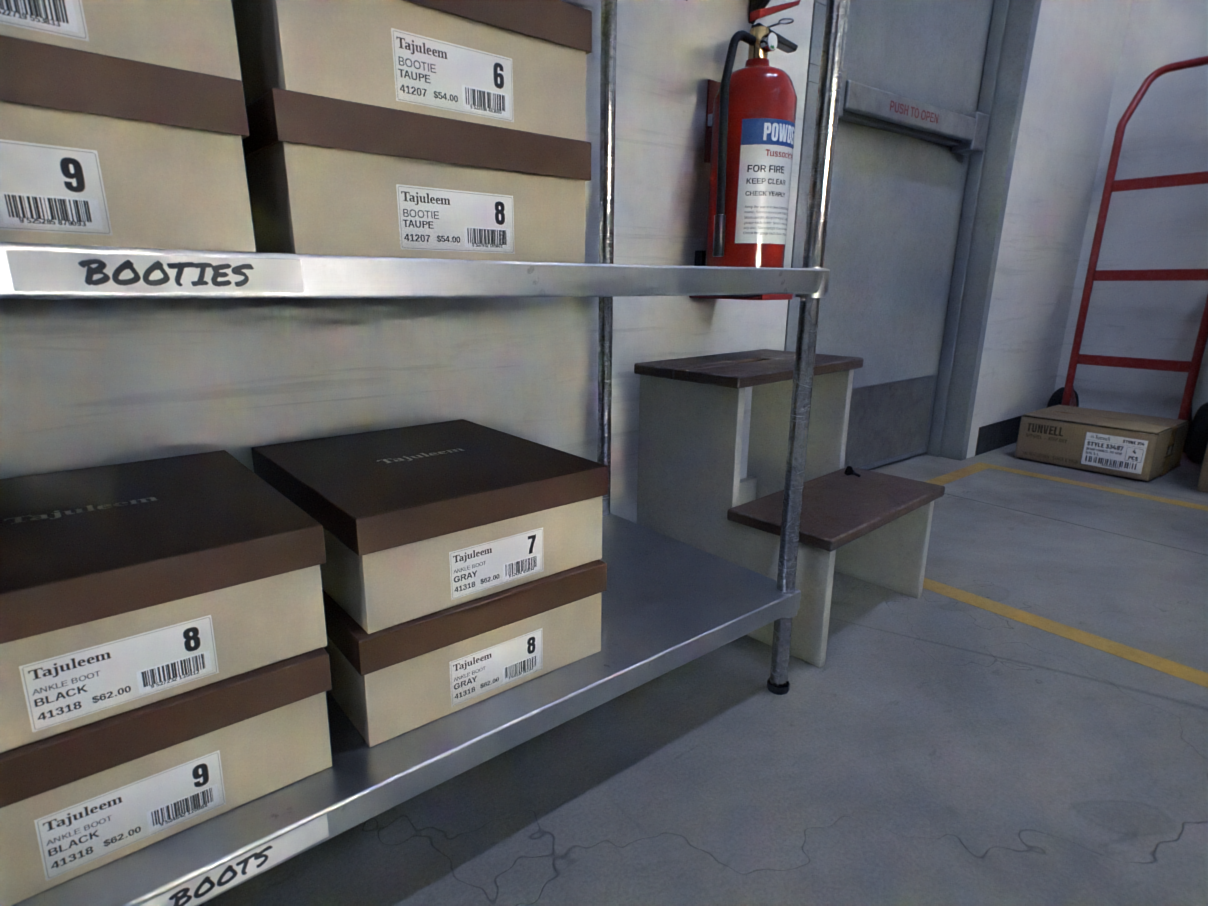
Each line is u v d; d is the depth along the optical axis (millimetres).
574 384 1233
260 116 526
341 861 723
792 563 962
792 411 916
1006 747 911
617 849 739
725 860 727
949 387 2324
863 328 1992
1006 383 2446
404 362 1024
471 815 782
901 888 700
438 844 744
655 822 775
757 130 1186
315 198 529
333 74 524
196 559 523
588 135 1149
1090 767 879
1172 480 2131
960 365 2286
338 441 868
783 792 822
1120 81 2467
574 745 898
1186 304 2417
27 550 524
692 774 849
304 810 575
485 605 693
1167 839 773
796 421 913
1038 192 2285
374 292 514
